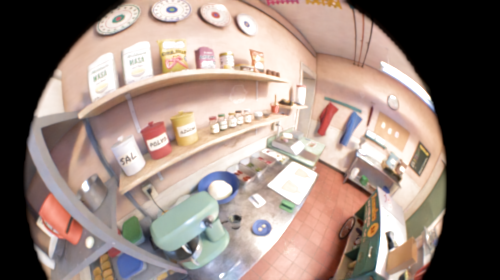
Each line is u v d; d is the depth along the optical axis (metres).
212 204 0.445
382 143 1.083
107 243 0.190
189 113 0.491
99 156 0.342
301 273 1.030
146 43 0.150
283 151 1.314
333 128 1.954
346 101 1.384
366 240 0.600
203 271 0.516
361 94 1.019
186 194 0.937
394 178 0.953
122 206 0.555
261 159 1.231
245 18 0.311
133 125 0.433
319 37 0.545
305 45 0.845
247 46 0.537
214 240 0.607
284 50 0.739
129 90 0.211
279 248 1.330
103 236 0.177
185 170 0.825
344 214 1.518
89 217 0.142
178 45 0.248
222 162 1.056
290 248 1.307
